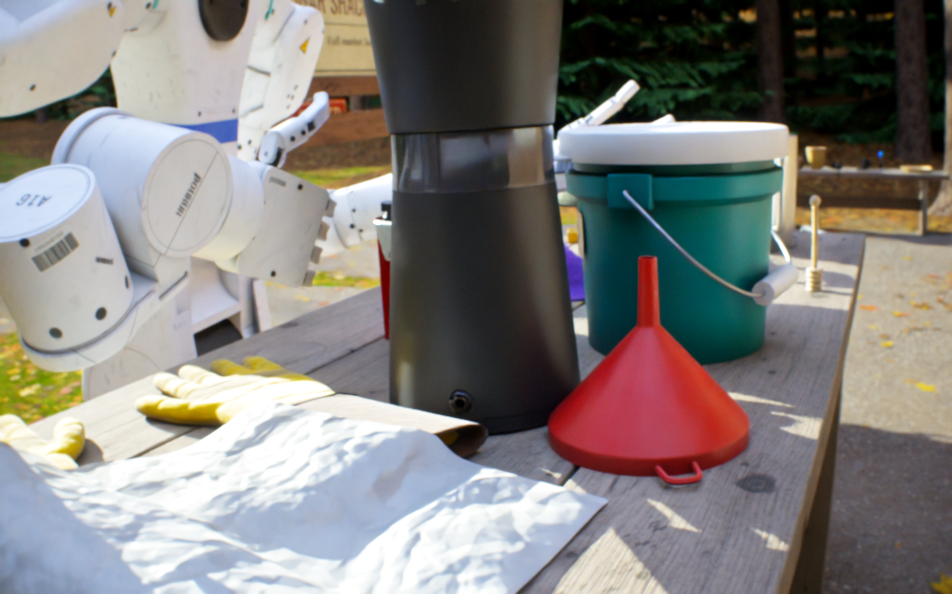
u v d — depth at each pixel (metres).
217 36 0.913
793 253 1.227
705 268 0.689
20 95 0.687
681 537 0.458
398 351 0.647
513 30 0.572
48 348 0.469
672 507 0.494
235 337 1.064
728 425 0.558
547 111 0.615
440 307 0.613
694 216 0.713
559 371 0.638
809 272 0.991
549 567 0.439
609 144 0.713
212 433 0.651
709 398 0.564
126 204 0.484
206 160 0.515
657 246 0.727
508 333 0.612
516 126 0.595
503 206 0.601
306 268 0.673
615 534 0.468
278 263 0.641
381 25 0.590
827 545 1.411
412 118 0.597
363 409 0.619
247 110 1.151
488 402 0.616
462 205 0.598
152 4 0.810
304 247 0.664
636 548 0.451
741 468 0.538
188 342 0.932
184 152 0.497
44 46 0.673
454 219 0.600
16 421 0.646
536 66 0.591
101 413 0.704
